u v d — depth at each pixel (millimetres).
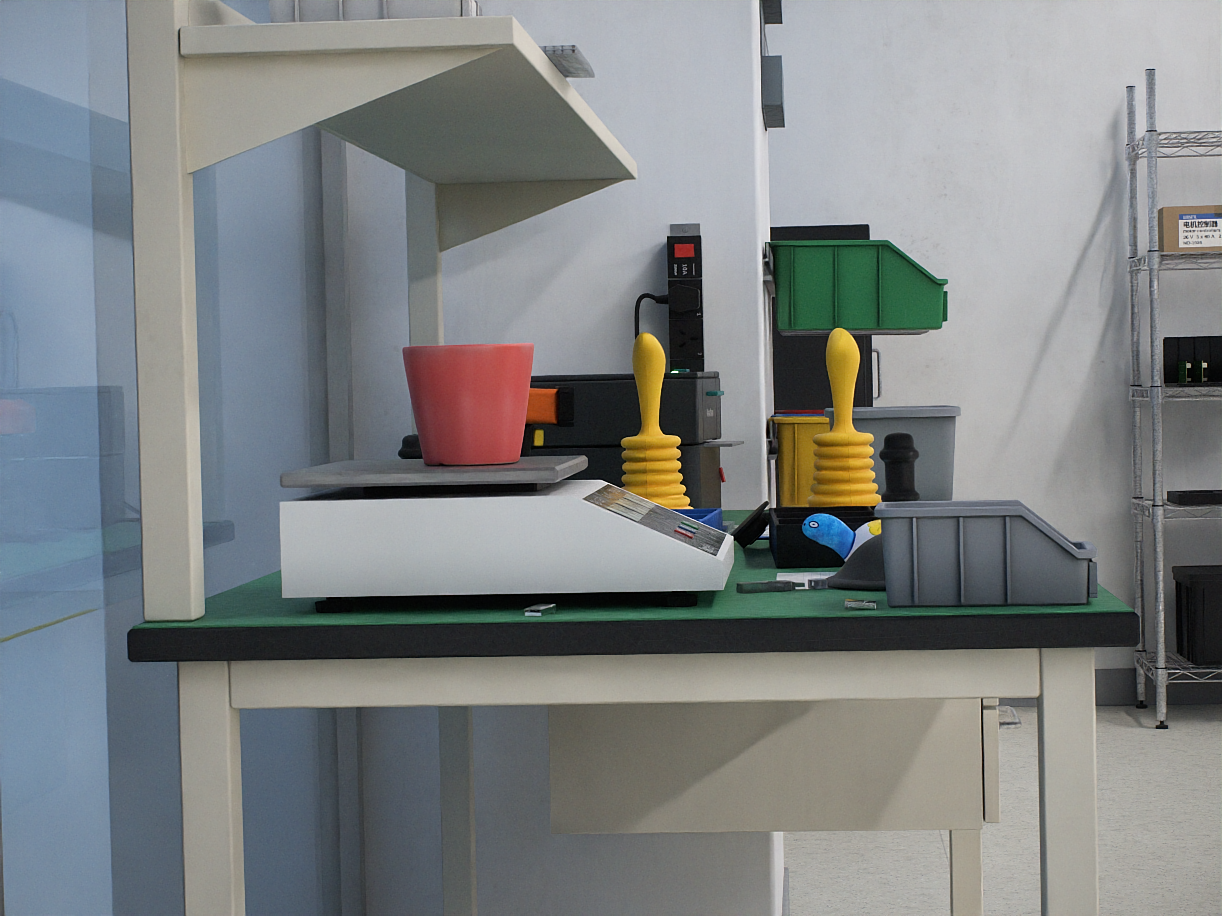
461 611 2065
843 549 2348
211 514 3599
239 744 2062
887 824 2965
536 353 3559
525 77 2221
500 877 3585
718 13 3526
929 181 7230
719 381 3369
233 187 3582
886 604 2039
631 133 3540
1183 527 7208
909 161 7232
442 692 2016
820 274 3615
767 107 3826
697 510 2740
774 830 2974
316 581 2061
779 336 6575
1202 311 7186
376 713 3590
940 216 7230
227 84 2032
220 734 2030
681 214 3539
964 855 3388
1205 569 6967
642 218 3543
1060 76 7195
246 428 3591
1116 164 7191
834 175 7248
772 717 2970
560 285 3554
